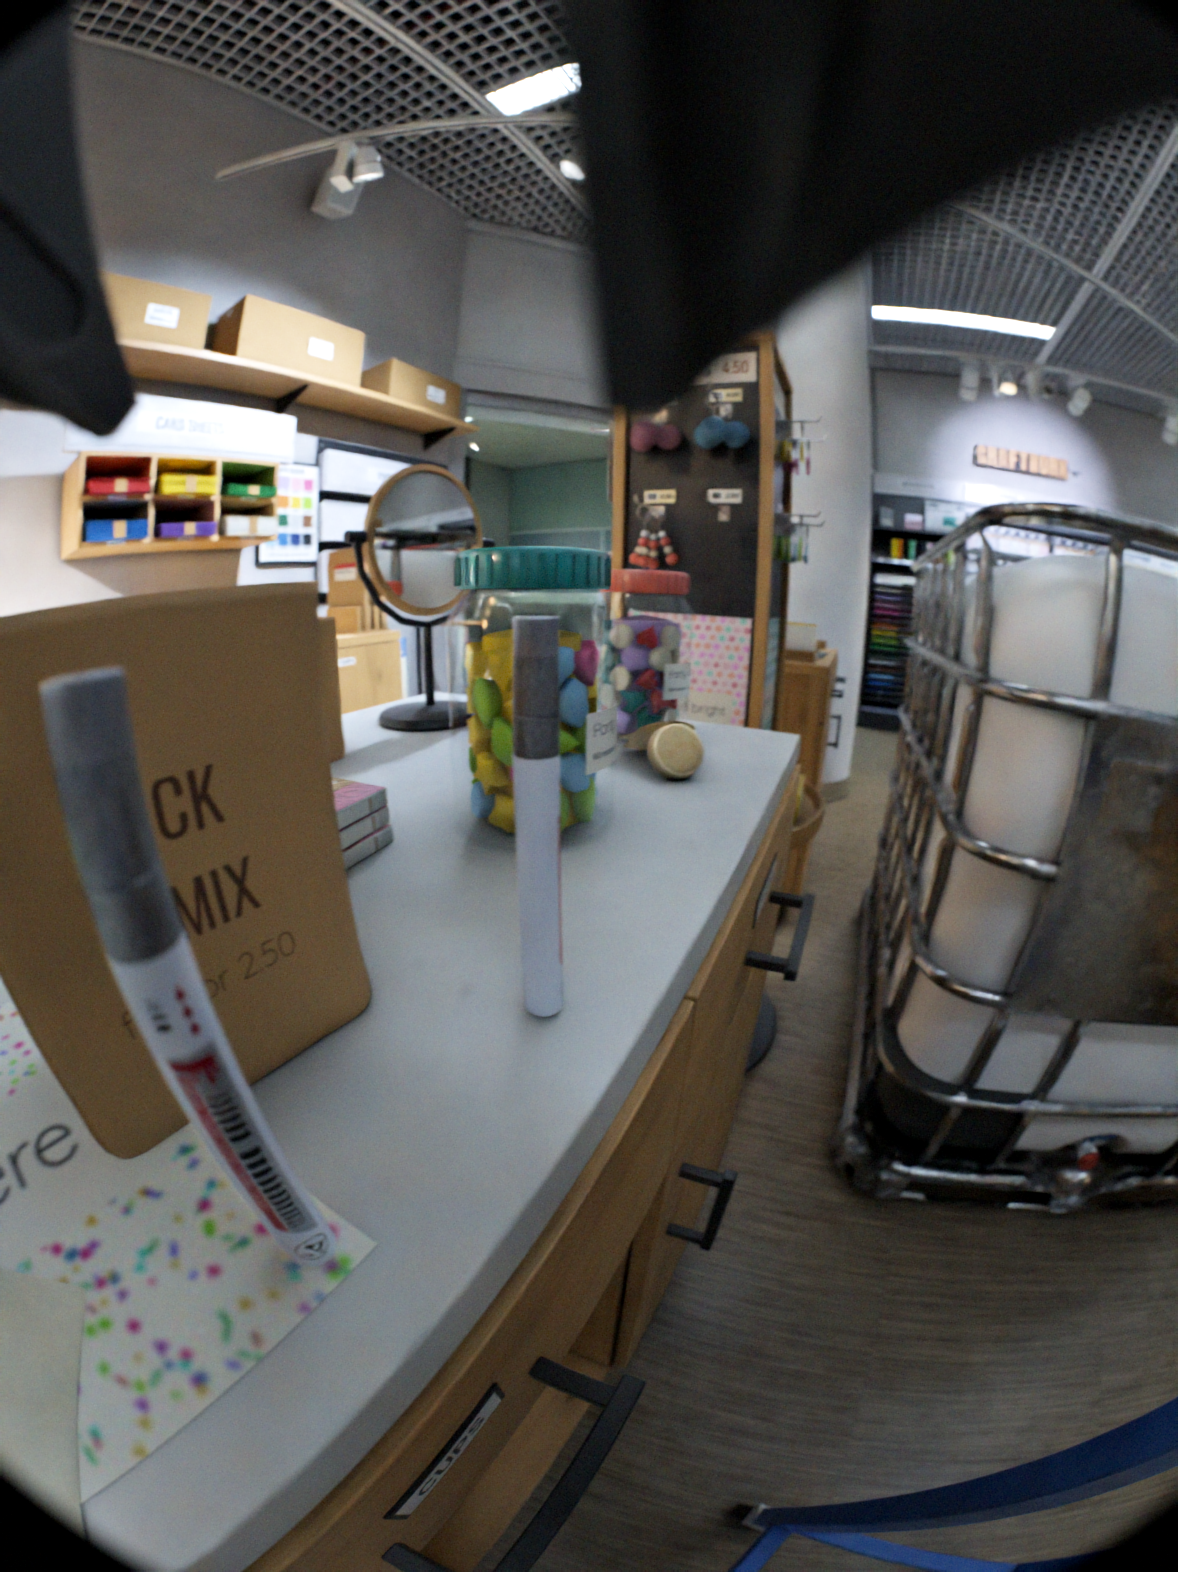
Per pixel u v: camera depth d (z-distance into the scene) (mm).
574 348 2947
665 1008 212
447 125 1023
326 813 162
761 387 798
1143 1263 423
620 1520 253
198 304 1135
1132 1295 374
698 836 350
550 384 2946
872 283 2768
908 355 3756
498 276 2563
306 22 563
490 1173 125
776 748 559
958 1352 433
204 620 117
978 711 688
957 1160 732
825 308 2154
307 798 154
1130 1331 307
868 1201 787
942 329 3134
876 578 4416
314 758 155
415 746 535
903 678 4458
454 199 2099
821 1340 527
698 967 260
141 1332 51
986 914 655
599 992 206
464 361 2655
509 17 789
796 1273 664
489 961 222
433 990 201
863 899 1758
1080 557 541
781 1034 1287
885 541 4644
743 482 874
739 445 828
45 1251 55
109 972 100
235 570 1831
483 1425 95
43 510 1056
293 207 1400
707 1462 344
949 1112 699
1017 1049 645
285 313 1446
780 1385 460
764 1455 343
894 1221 730
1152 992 502
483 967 218
